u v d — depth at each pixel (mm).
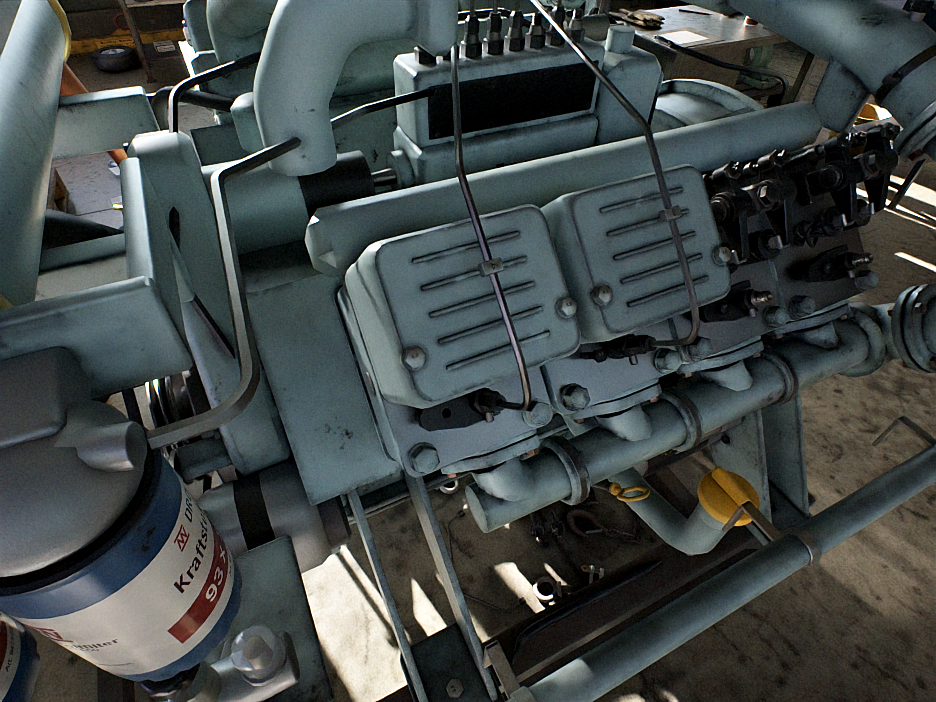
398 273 380
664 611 416
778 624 1405
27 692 321
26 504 214
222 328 601
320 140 501
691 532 697
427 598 1436
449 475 569
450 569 843
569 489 586
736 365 655
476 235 376
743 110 934
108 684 1138
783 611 1429
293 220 696
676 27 2579
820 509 1644
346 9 423
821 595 1460
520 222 414
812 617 1419
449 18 440
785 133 673
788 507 1078
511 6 1041
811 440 1828
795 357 701
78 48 4318
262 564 545
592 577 1472
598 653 393
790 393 688
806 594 1461
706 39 2434
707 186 545
